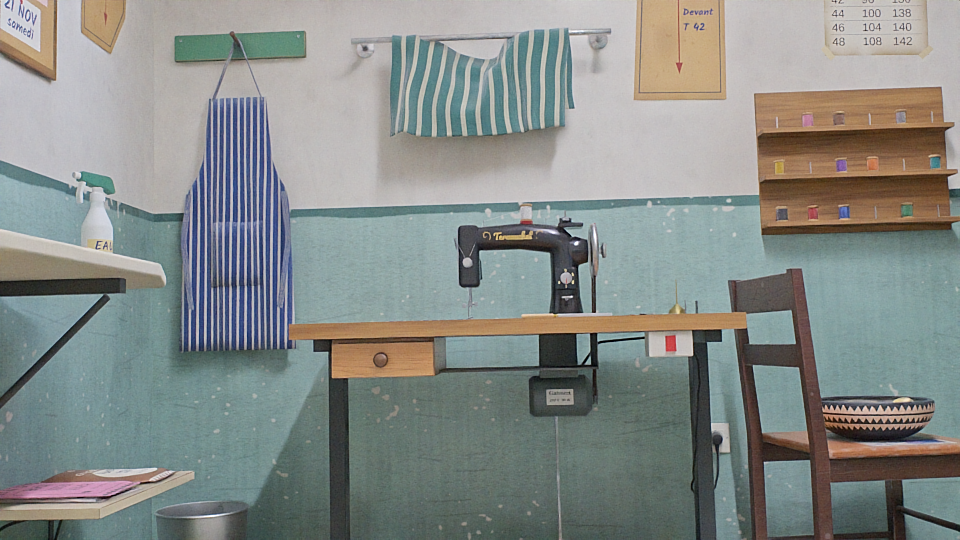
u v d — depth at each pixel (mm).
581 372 2664
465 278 2340
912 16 2707
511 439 2657
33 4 2071
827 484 2053
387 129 2748
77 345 2261
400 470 2663
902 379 2623
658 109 2718
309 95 2767
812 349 2076
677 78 2721
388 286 2709
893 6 2712
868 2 2716
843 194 2661
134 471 2055
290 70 2775
